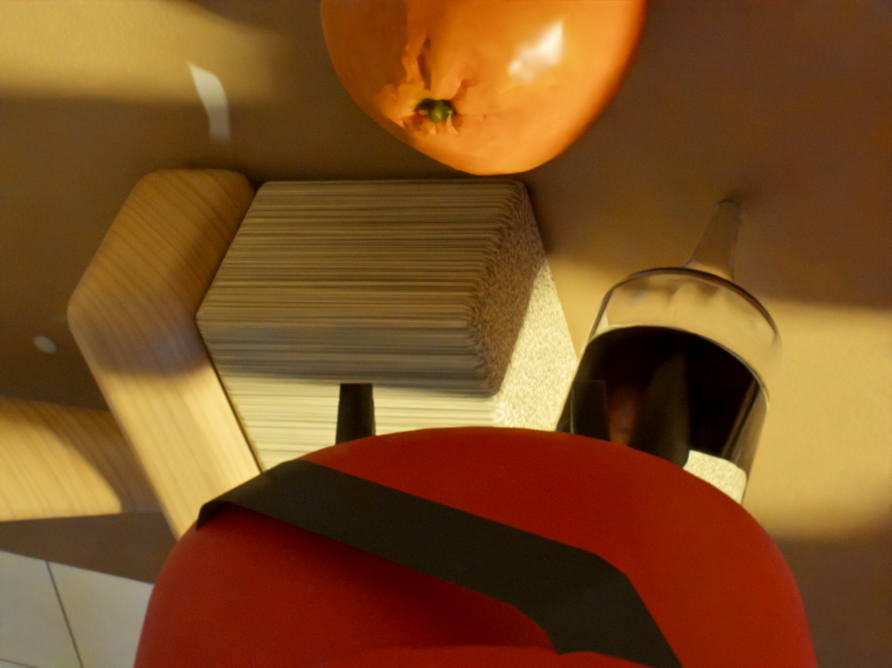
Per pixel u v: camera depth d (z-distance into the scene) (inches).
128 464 19.21
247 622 8.46
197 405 17.30
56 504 19.55
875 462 18.22
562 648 7.35
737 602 8.69
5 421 19.72
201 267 17.12
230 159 18.11
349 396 10.42
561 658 7.32
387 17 14.03
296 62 17.09
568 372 18.11
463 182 17.22
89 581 84.79
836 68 15.47
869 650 20.02
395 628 8.15
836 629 19.96
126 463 19.21
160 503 18.37
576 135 14.75
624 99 16.29
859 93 15.56
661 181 16.76
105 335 16.96
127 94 17.95
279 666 8.13
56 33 17.71
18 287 20.23
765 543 9.28
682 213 16.92
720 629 8.45
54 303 20.22
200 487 17.99
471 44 13.78
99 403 21.11
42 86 18.20
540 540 7.88
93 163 18.68
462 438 9.20
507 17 13.79
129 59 17.65
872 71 15.39
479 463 8.99
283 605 8.44
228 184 17.77
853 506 18.69
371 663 7.32
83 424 19.54
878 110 15.61
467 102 13.96
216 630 8.54
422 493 8.83
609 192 17.01
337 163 17.74
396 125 14.49
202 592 8.83
